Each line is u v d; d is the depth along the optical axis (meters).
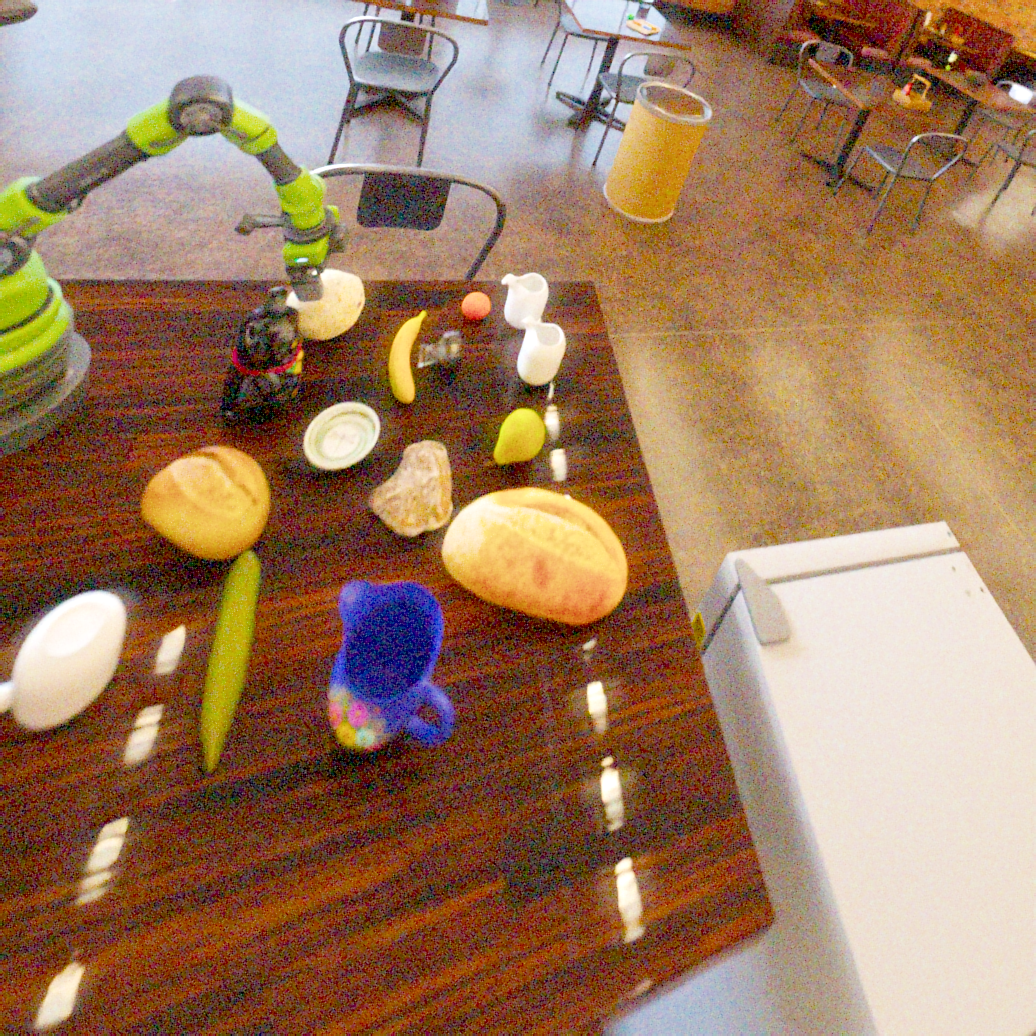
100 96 2.675
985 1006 0.608
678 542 1.717
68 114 2.508
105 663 0.554
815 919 0.660
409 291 1.141
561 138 3.671
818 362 2.582
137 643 0.615
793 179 4.189
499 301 1.189
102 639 0.552
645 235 3.029
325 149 2.842
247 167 2.561
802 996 0.655
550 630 0.735
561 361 1.105
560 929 0.538
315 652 0.651
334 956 0.491
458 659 0.683
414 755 0.606
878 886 0.661
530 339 1.025
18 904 0.468
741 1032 0.720
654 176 3.047
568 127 3.832
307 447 0.815
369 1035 0.465
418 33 2.609
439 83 2.757
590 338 1.177
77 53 2.907
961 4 9.104
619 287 2.617
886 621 0.919
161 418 0.811
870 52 7.244
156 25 3.371
